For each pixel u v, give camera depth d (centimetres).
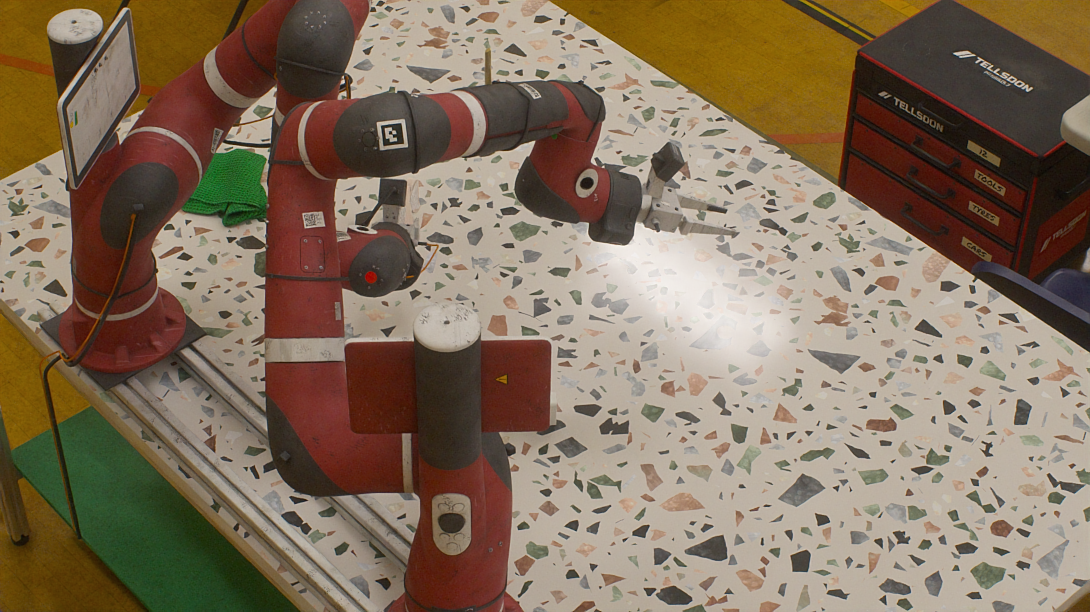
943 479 321.4
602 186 300.5
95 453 409.0
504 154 379.1
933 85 459.7
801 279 355.3
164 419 323.3
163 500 400.2
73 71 296.5
